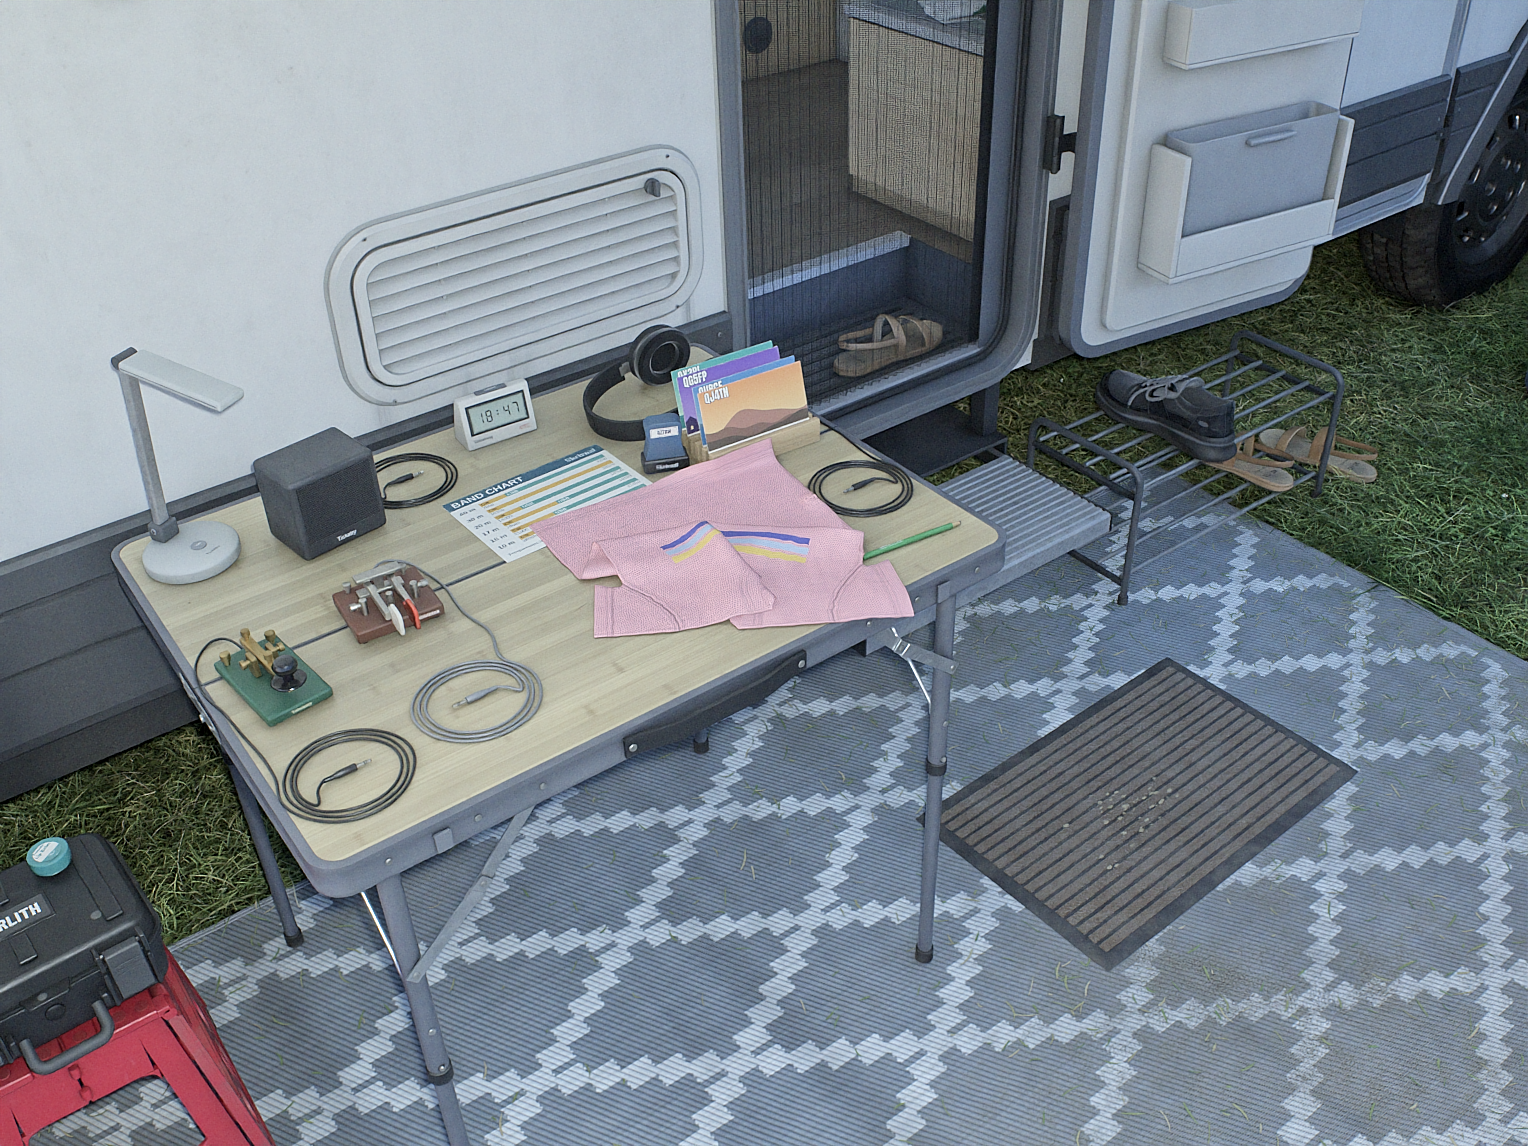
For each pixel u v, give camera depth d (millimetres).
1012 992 1898
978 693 2396
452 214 1694
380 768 1277
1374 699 2352
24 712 1643
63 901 1415
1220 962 1925
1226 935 1962
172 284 1542
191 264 1545
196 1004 1790
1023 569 2325
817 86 3352
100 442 1573
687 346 1842
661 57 1781
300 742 1308
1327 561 2672
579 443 1736
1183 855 2079
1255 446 2838
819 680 2434
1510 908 1981
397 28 1562
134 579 1527
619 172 1807
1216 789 2189
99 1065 1428
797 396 1701
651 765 2273
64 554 1591
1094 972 1920
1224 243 2325
